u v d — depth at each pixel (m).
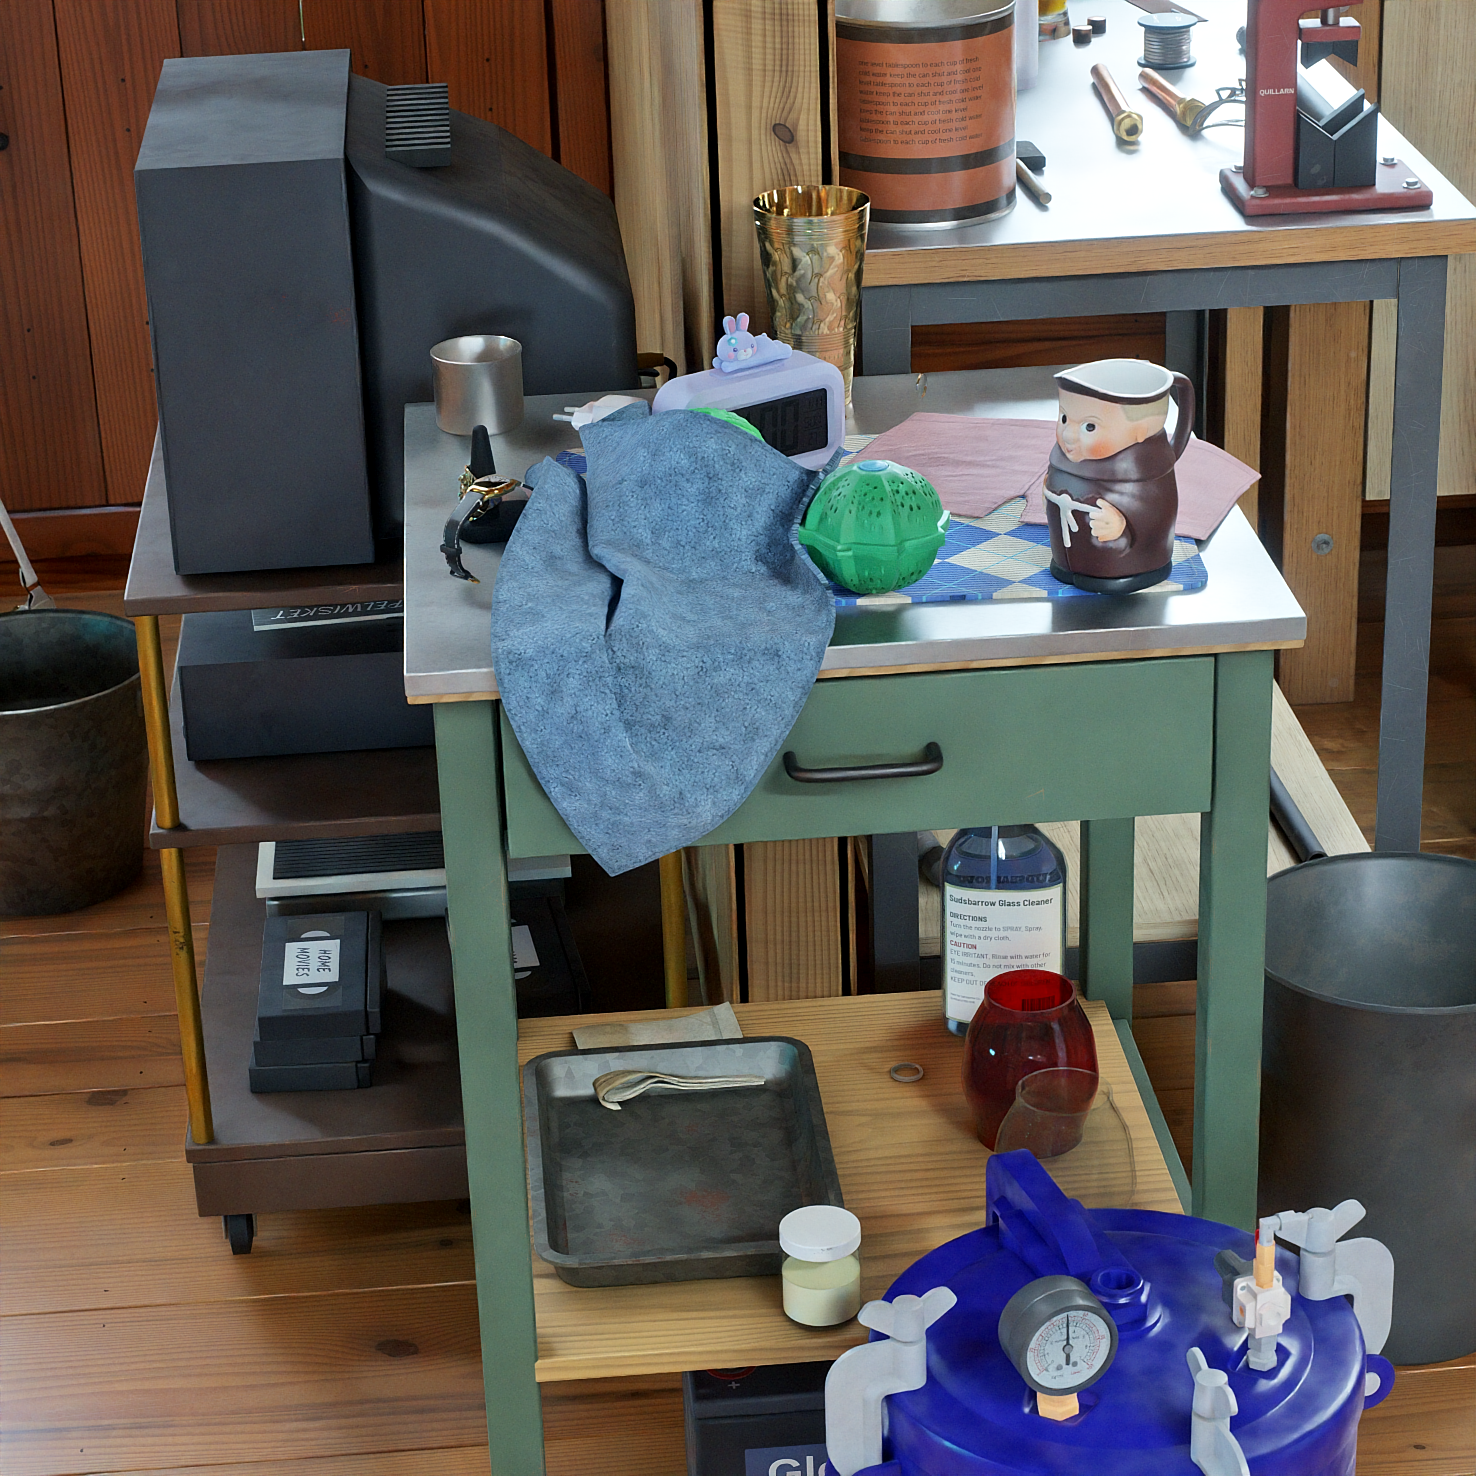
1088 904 2.824
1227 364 3.826
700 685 2.197
